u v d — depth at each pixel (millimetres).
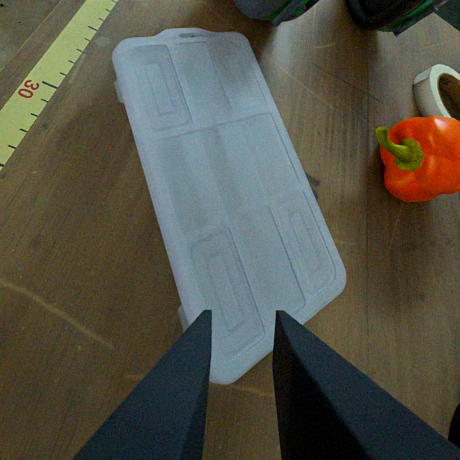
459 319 299
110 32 250
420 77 434
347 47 399
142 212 207
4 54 940
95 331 171
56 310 167
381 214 308
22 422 146
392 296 274
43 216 181
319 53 367
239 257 225
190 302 199
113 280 185
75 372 161
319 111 326
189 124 250
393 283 280
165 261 202
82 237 186
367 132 349
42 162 192
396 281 283
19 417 146
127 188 209
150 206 211
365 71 396
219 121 264
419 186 297
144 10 274
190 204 224
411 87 433
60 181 192
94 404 160
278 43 340
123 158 215
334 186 294
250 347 204
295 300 231
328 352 54
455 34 585
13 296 162
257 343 207
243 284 219
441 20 581
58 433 150
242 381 194
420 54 486
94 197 197
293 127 300
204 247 216
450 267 323
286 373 56
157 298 191
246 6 299
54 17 233
